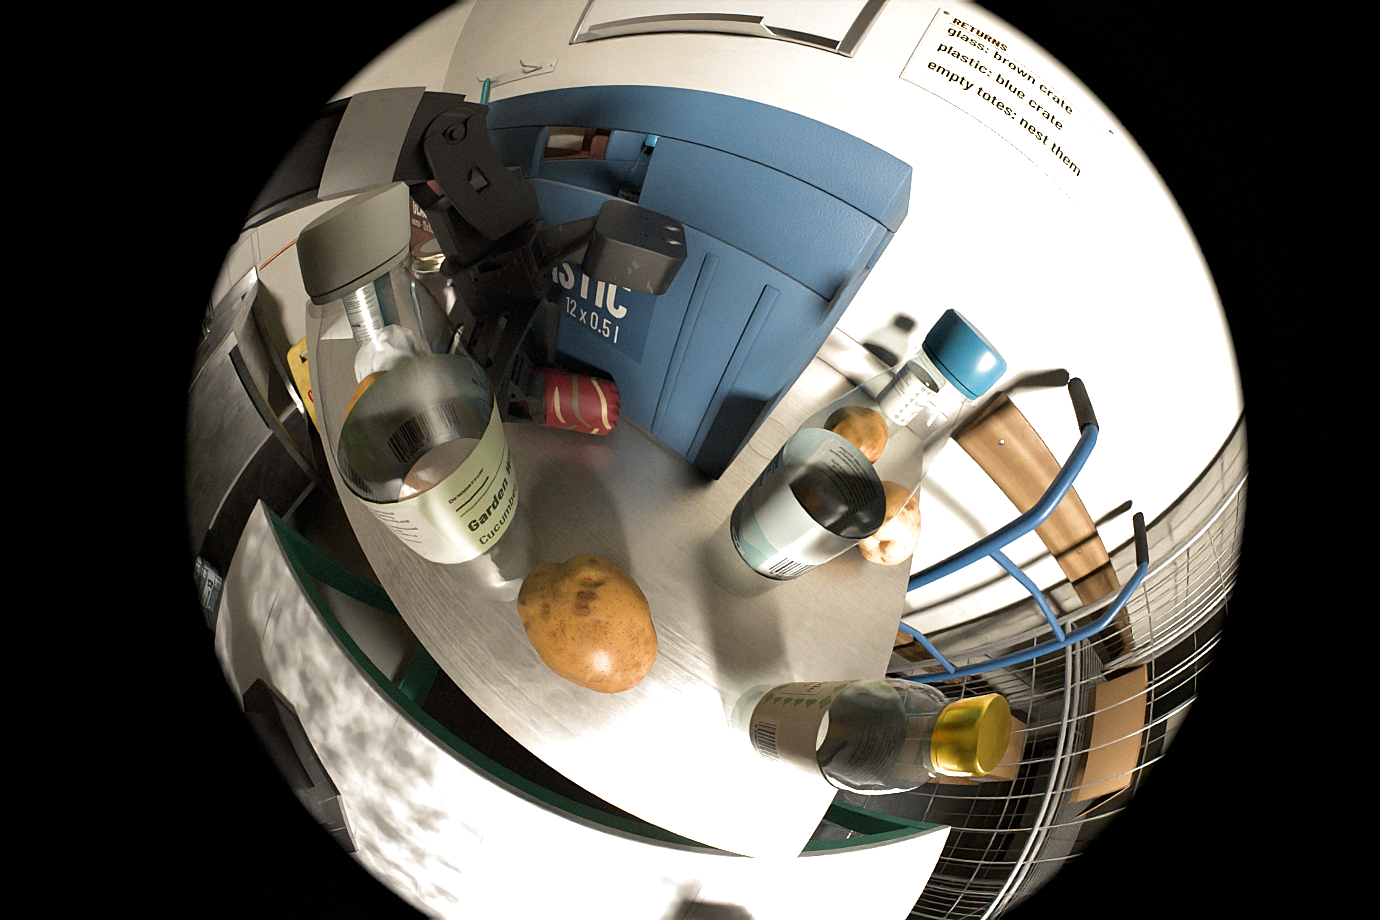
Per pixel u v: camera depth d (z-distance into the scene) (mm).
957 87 113
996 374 78
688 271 174
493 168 73
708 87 268
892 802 620
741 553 191
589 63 251
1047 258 211
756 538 174
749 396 211
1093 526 326
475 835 81
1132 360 173
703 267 166
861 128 242
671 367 228
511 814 112
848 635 247
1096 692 202
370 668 141
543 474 240
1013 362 333
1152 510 209
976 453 434
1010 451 392
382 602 377
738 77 241
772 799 150
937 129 187
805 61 185
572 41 188
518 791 134
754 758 169
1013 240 232
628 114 111
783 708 138
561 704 156
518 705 144
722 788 150
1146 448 198
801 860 138
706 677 197
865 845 156
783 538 157
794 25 127
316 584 498
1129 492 253
